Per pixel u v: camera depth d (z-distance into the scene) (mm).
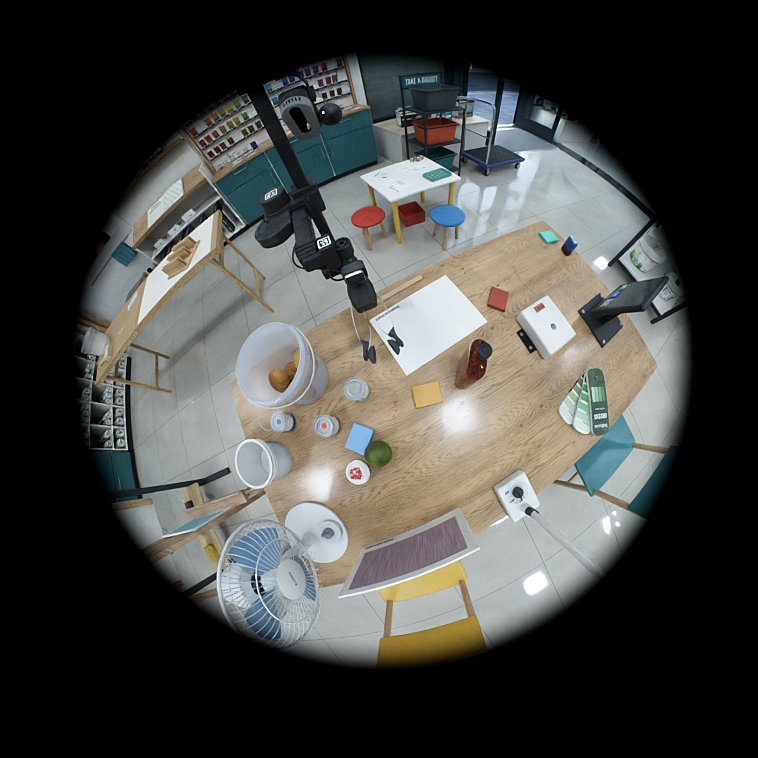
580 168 1805
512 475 473
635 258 1092
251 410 656
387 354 637
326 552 471
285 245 1925
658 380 993
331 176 2076
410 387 600
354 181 2112
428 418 569
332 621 912
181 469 1426
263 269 1877
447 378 591
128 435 1611
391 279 1590
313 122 262
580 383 507
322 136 1574
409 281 688
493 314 621
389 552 399
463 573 625
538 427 508
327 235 444
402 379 610
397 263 1627
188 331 1868
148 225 1328
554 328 527
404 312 661
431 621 843
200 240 1001
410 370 609
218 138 1228
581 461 670
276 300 1720
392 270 1613
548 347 517
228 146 1367
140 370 1921
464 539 323
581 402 483
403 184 1261
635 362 484
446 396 578
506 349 585
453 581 618
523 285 632
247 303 1782
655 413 937
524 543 933
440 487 511
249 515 1239
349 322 686
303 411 627
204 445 1455
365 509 521
